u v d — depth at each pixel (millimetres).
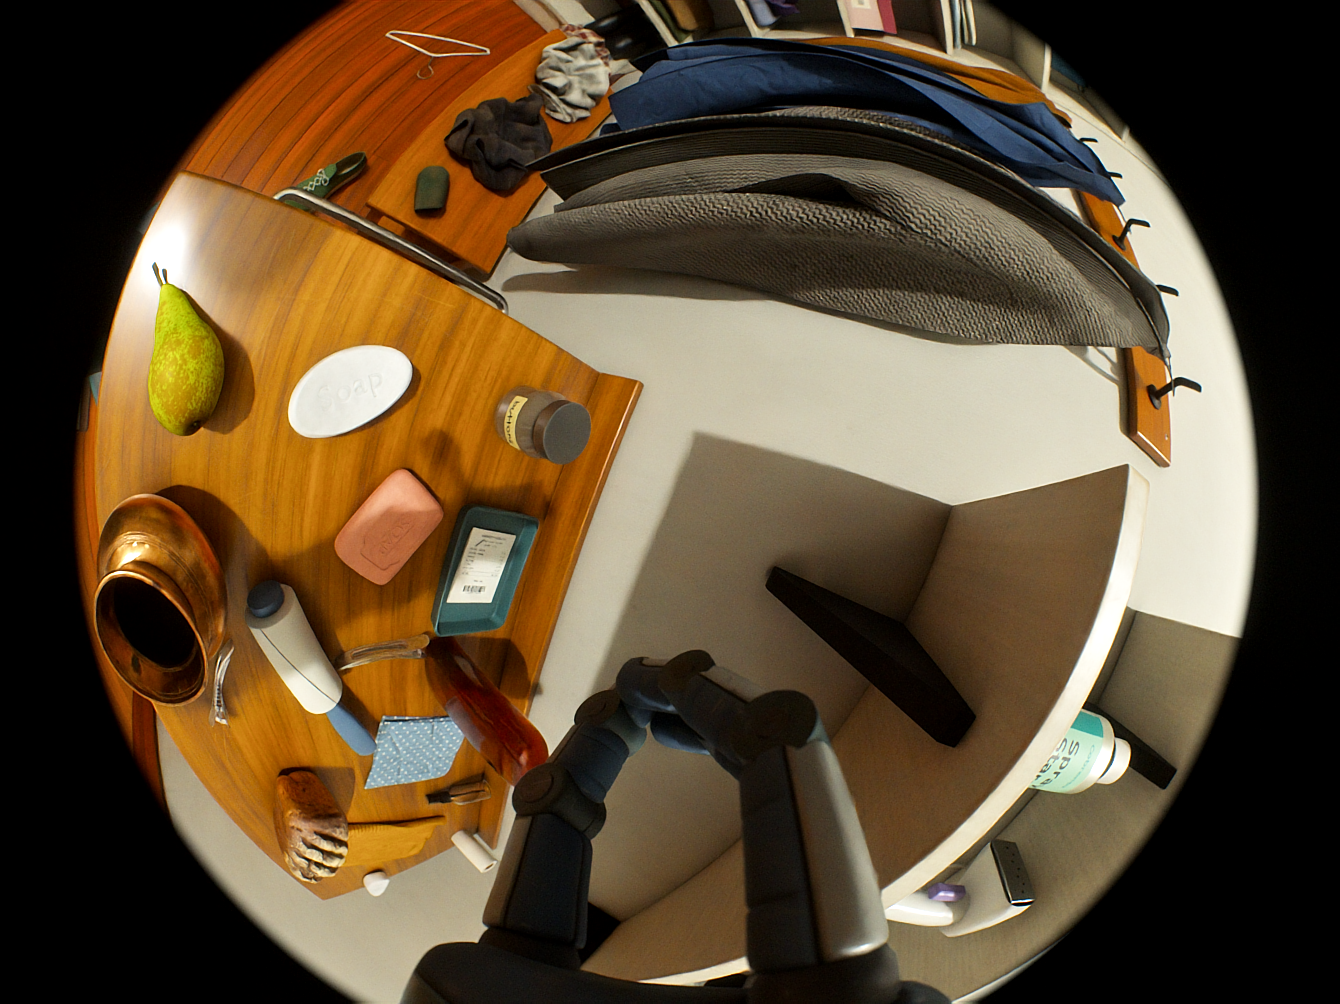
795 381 296
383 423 195
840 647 171
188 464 58
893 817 88
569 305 441
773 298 311
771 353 308
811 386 289
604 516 375
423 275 172
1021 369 191
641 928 209
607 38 426
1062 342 131
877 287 227
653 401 361
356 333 150
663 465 349
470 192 397
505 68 236
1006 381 200
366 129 260
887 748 142
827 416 281
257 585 115
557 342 441
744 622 298
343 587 195
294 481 142
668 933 151
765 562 295
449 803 369
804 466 288
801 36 265
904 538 243
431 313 193
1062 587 64
